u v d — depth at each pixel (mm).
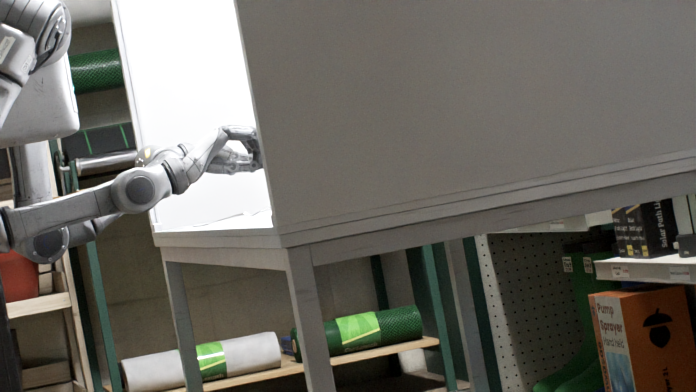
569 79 2678
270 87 2596
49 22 3003
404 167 2629
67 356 6326
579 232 4363
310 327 2613
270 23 2598
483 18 2657
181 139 4069
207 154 3032
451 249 4130
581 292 4206
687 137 2710
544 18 2674
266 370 5807
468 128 2648
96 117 6369
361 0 2624
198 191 4073
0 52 2981
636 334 3452
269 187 2599
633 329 3451
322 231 2610
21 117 3142
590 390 4034
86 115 6362
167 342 6394
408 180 2629
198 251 3472
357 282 6531
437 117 2640
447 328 6113
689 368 3469
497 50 2659
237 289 6447
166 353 5762
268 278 6469
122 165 5738
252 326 6453
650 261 3420
